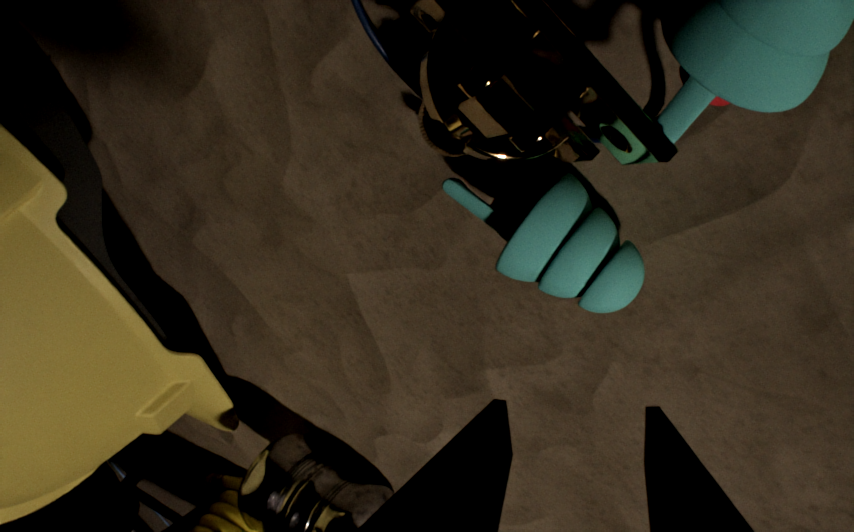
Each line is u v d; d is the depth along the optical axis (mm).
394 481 415
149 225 404
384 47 220
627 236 217
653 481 91
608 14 181
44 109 340
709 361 227
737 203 191
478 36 183
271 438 487
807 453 226
